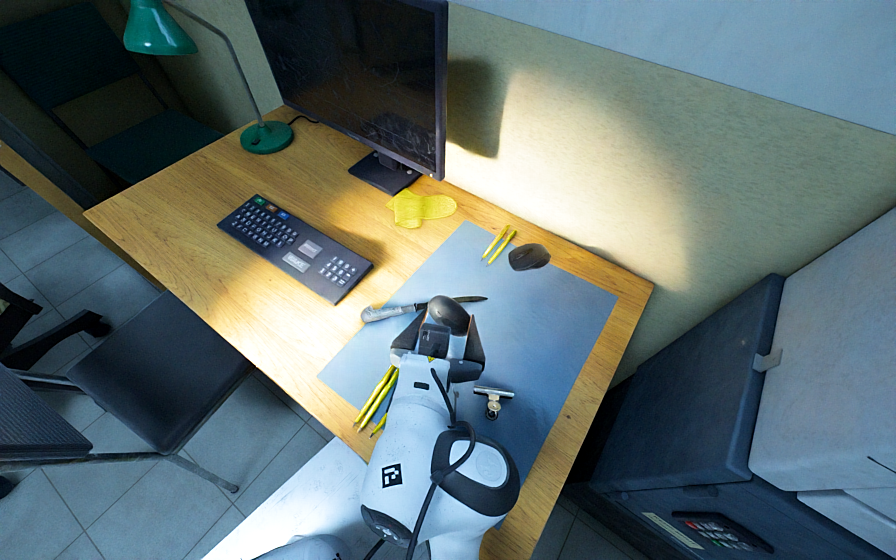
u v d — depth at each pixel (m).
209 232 0.854
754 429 0.474
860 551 0.407
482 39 0.648
